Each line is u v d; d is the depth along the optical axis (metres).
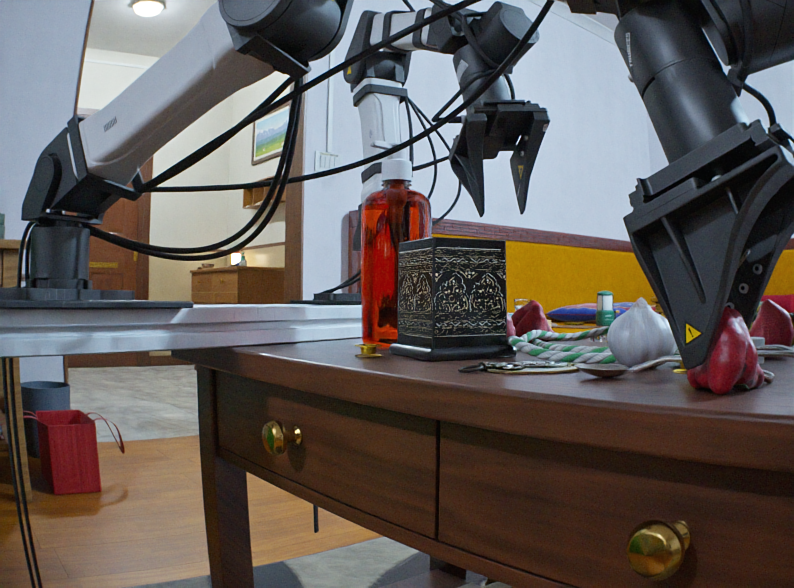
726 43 0.331
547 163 4.302
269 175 5.264
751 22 0.308
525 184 0.756
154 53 5.288
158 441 2.557
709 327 0.307
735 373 0.303
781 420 0.240
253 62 0.477
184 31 4.863
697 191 0.297
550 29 4.408
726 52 0.335
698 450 0.271
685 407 0.282
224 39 0.452
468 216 3.807
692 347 0.315
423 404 0.419
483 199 0.752
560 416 0.336
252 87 5.594
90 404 3.301
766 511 0.267
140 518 1.596
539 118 0.713
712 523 0.290
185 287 5.603
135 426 2.824
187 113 0.503
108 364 5.106
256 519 1.682
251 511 1.749
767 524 0.265
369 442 0.514
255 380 0.664
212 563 0.760
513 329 0.639
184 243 5.602
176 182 5.552
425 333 0.546
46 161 0.524
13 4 2.158
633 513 0.329
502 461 0.406
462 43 0.791
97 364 5.041
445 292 0.540
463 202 3.784
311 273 3.131
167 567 1.290
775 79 4.266
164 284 5.474
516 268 3.896
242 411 0.689
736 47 0.325
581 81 4.619
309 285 3.122
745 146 0.309
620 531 0.334
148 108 0.493
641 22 0.344
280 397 0.624
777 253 0.330
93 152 0.513
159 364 5.410
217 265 5.808
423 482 0.463
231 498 0.752
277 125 5.174
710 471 0.295
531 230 4.029
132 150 0.516
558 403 0.337
